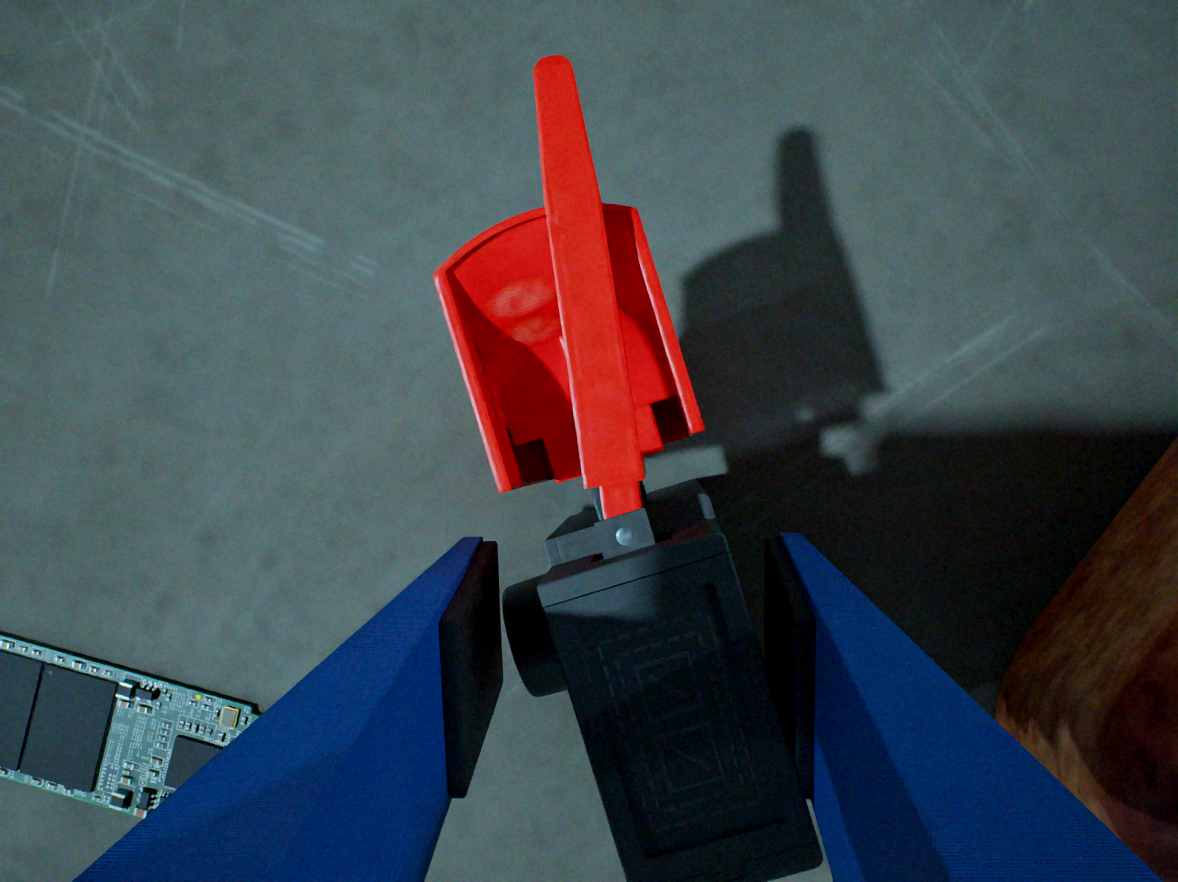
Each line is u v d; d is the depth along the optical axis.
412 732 0.102
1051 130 0.164
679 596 0.117
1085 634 0.135
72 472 0.175
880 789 0.082
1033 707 0.139
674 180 0.168
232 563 0.174
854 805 0.093
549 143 0.114
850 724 0.094
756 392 0.168
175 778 0.173
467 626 0.122
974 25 0.164
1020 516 0.166
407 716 0.100
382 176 0.171
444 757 0.118
